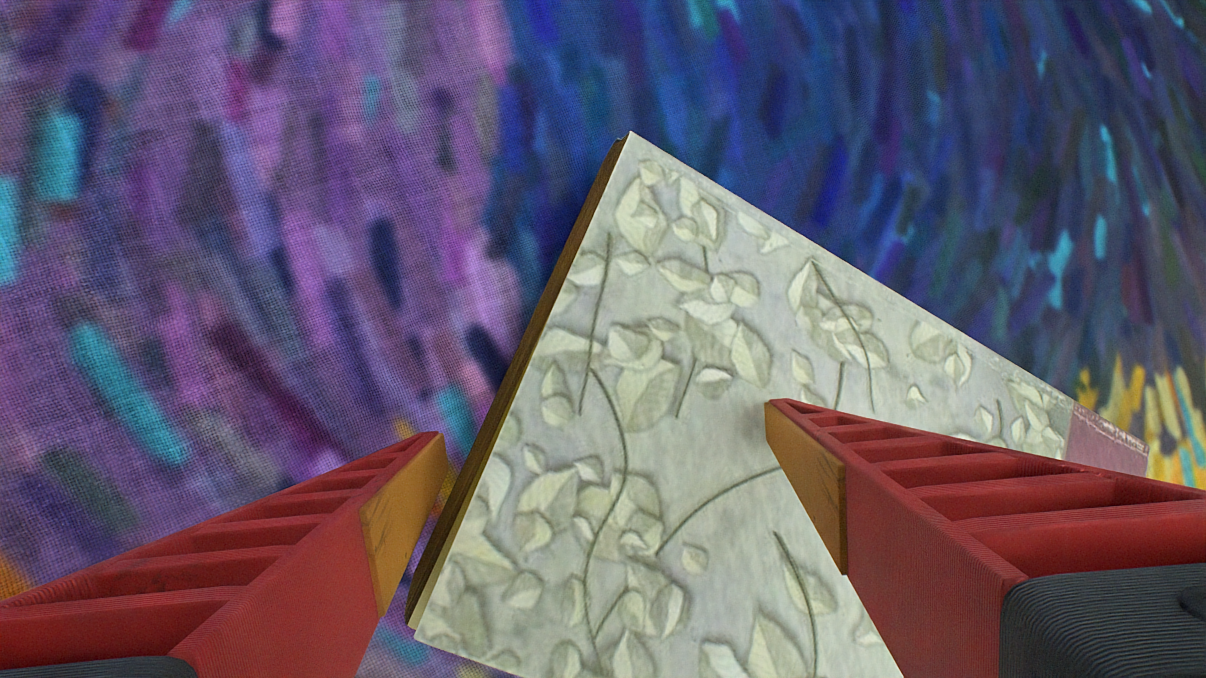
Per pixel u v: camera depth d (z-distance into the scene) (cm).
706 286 14.3
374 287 15.6
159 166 14.4
